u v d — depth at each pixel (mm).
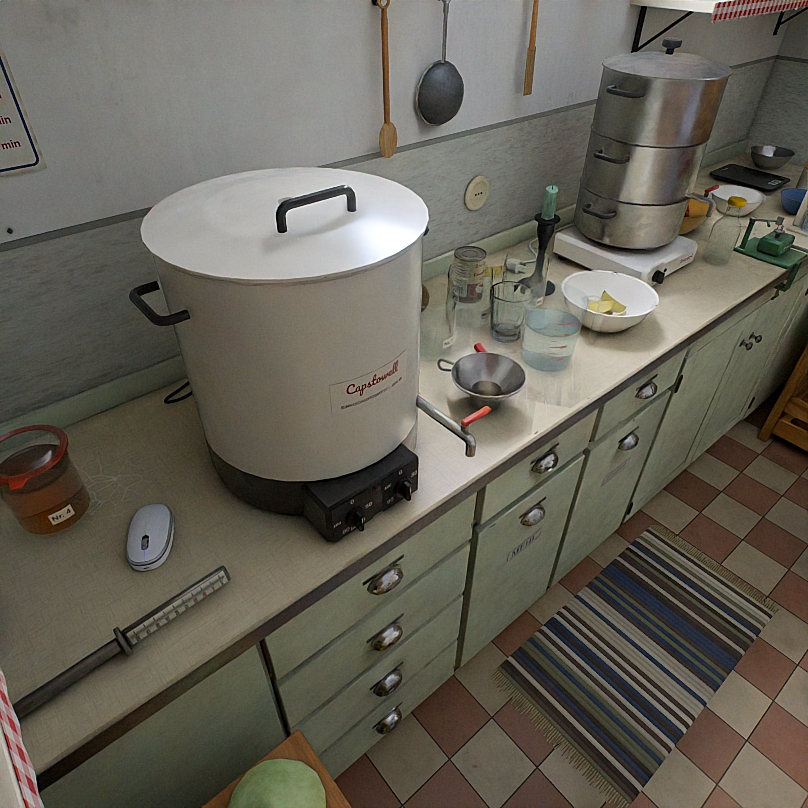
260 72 961
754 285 1461
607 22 1444
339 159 1140
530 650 1633
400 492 871
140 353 1068
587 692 1546
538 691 1547
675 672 1589
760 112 2218
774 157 2091
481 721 1493
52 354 967
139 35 827
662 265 1406
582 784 1386
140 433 1022
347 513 820
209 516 882
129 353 1054
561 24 1346
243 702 870
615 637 1665
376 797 1362
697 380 1604
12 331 910
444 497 917
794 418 2276
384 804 1351
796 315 1978
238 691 846
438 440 1016
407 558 986
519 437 1024
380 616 1030
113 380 1060
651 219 1353
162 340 1084
